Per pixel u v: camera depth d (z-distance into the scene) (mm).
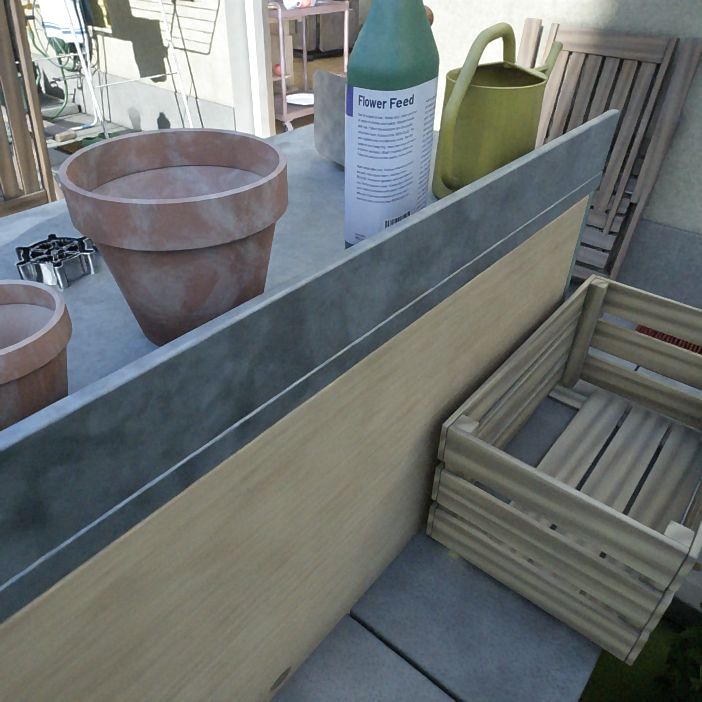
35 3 4038
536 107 650
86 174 435
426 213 486
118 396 306
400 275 488
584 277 2139
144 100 3712
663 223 2077
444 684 646
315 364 440
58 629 339
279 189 408
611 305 949
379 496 643
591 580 623
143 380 315
